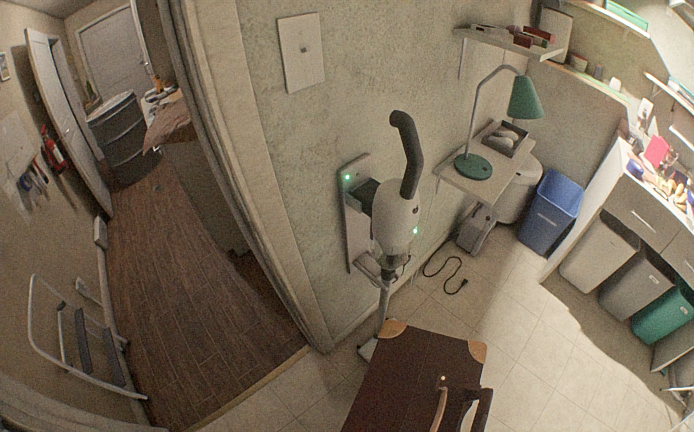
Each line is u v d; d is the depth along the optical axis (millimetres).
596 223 997
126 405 736
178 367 1050
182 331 1199
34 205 745
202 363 1085
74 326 733
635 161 630
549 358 993
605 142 1033
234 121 317
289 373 1082
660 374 599
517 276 1366
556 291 1257
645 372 683
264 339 1201
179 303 1321
